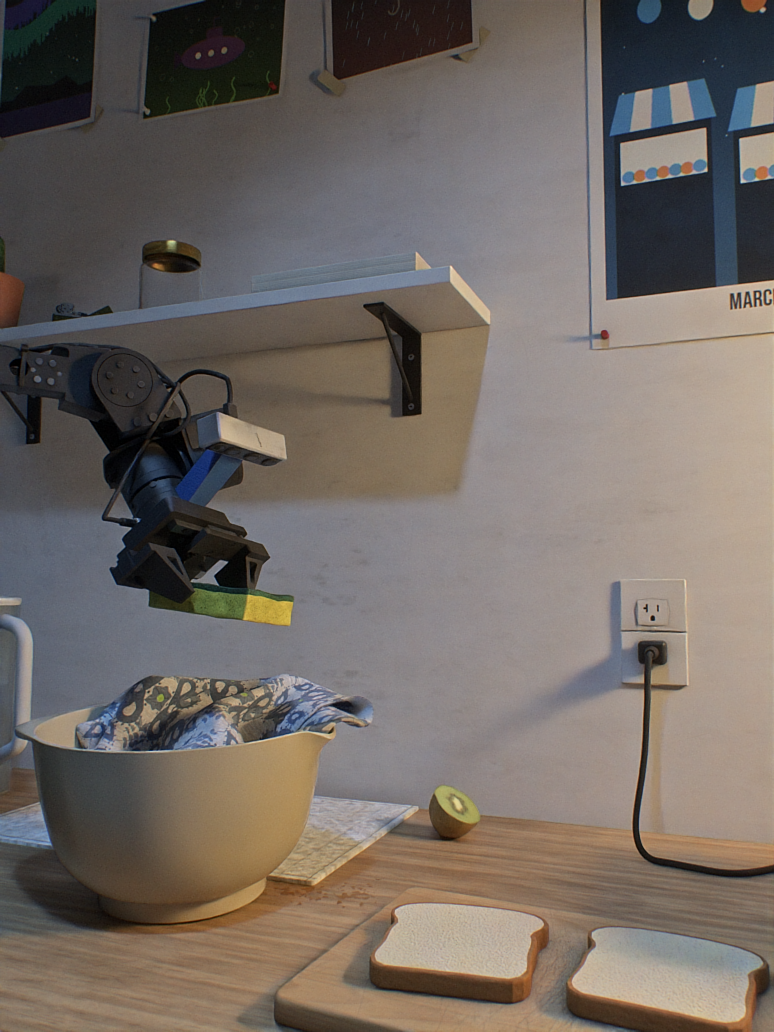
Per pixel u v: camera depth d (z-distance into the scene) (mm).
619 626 949
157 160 1230
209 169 1196
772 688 888
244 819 637
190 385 1180
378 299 935
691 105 961
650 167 973
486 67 1056
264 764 644
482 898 668
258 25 1183
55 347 758
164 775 612
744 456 915
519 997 501
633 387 963
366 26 1119
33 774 1175
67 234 1281
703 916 673
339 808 982
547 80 1026
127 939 628
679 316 948
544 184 1018
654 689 930
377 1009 493
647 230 969
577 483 977
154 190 1228
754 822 885
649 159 974
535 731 973
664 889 733
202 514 749
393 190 1090
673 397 946
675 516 936
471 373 1033
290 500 1110
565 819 954
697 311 941
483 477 1018
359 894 719
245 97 1180
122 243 1242
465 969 515
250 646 1116
